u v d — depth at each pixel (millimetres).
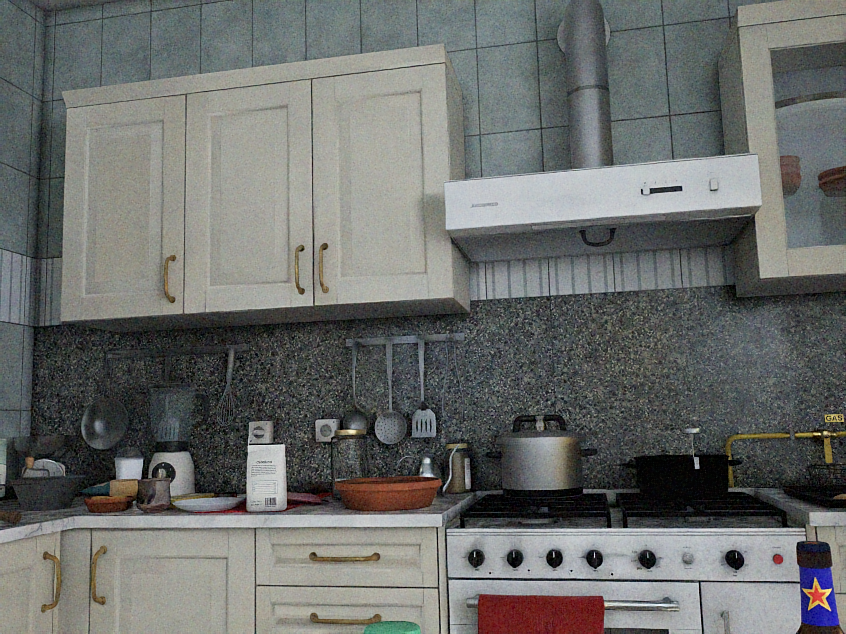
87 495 2744
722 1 2504
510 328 2514
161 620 2020
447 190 2120
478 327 2535
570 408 2445
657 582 1771
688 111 2483
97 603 2061
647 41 2537
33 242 2887
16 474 2737
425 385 2547
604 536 1810
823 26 2108
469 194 2106
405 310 2446
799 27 2121
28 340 2833
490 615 1768
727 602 1746
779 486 2115
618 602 1728
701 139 2464
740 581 1753
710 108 2470
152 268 2432
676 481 2067
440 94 2306
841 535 1725
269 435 2594
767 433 2287
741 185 1965
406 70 2337
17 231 2808
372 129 2337
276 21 2820
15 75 2842
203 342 2725
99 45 2960
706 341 2388
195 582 2014
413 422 2509
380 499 1958
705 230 2184
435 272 2243
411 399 2551
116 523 2034
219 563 2013
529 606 1755
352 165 2336
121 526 2030
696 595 1751
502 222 2078
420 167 2299
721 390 2362
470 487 2413
